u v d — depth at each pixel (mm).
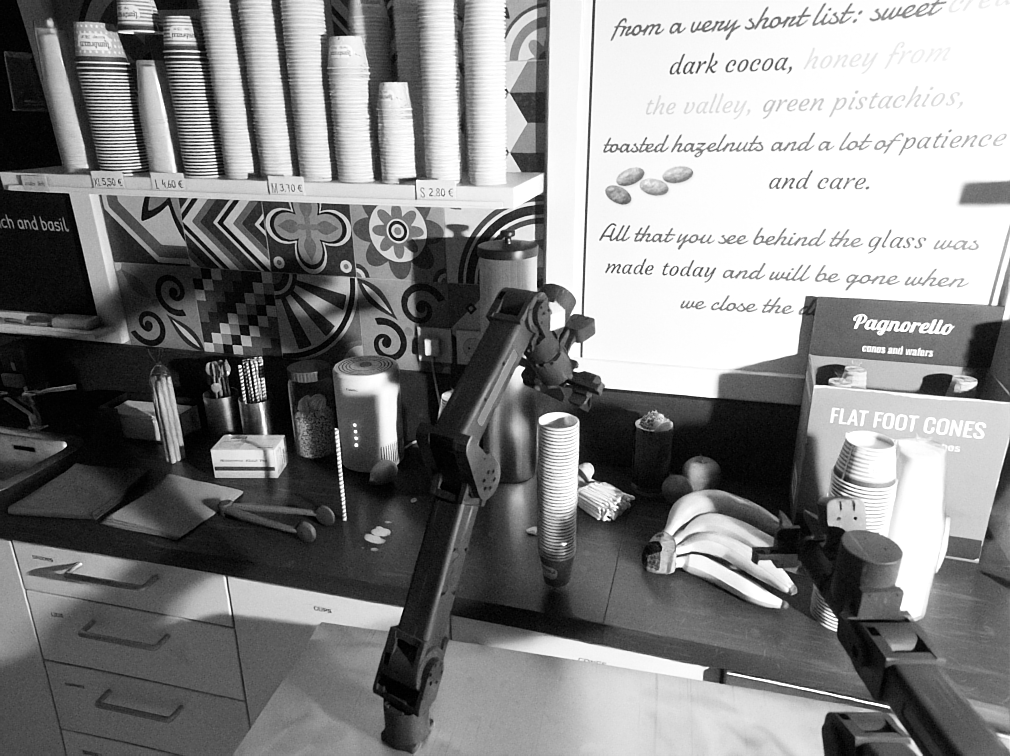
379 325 1740
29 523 1507
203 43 1429
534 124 1477
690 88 1367
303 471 1677
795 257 1417
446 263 1635
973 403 1241
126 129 1515
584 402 1171
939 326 1363
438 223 1608
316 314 1779
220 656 1513
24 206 1899
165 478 1627
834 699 1116
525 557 1353
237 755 1020
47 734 1766
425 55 1286
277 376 1853
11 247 1958
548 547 1211
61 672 1675
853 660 840
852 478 1084
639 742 1025
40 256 1942
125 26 1420
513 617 1234
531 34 1422
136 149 1538
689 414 1577
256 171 1479
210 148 1477
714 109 1368
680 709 1077
